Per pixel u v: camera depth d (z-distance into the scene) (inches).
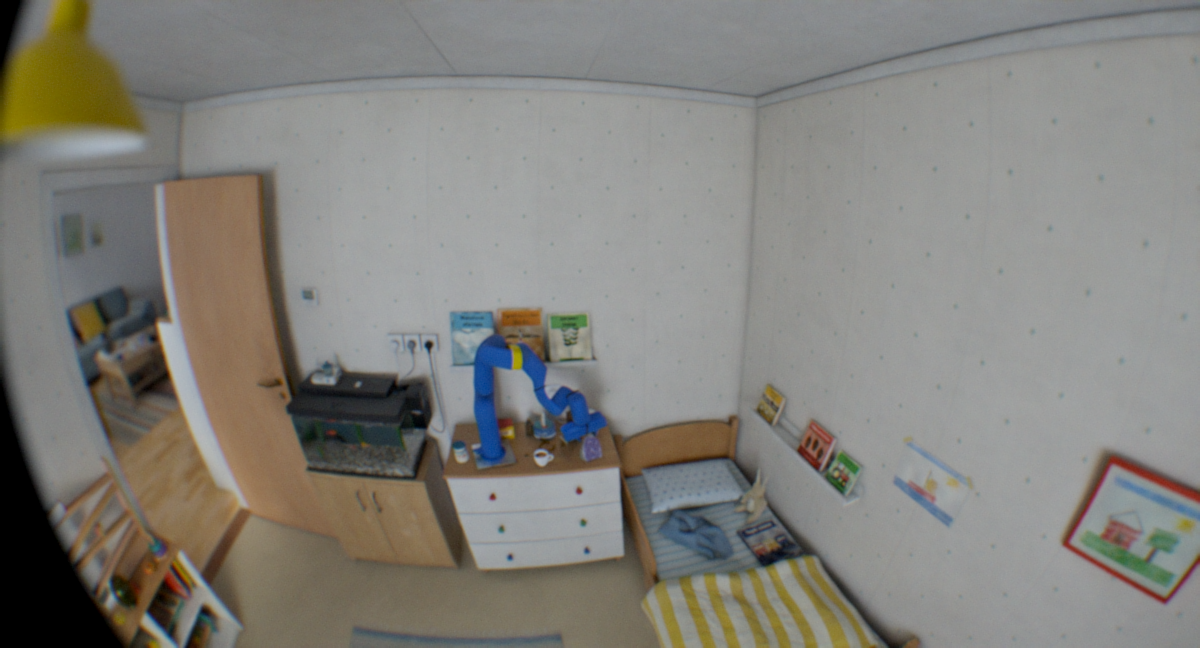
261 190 45.98
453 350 66.73
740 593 48.66
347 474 49.05
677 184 80.15
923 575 36.41
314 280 57.13
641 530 62.43
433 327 66.82
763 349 81.74
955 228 40.55
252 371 46.31
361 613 37.64
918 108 44.96
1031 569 22.77
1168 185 17.16
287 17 26.65
